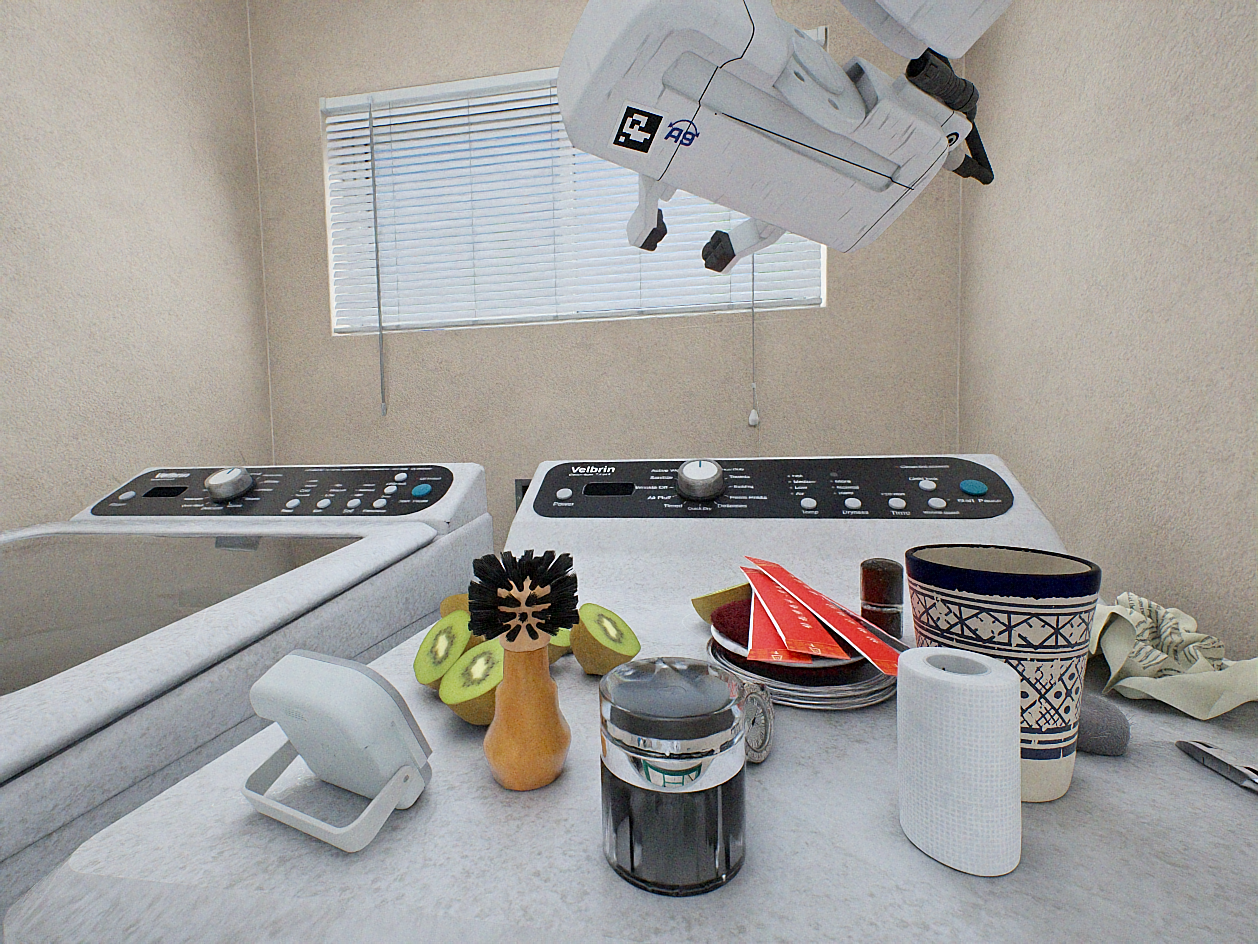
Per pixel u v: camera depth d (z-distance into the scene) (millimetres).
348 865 232
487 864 230
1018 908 206
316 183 1459
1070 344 835
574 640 410
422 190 1421
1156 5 678
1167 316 658
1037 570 303
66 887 231
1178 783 279
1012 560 313
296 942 207
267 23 1461
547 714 283
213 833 254
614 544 710
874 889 214
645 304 1330
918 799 233
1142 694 359
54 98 1044
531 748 274
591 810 262
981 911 204
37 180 1015
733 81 234
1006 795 219
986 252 1090
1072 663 255
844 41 1226
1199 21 619
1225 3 589
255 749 324
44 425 1017
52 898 229
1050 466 887
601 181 1338
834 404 1264
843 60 1228
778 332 1278
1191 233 626
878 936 194
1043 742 258
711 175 270
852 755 305
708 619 504
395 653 471
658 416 1334
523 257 1383
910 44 218
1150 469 685
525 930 200
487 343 1400
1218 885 216
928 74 257
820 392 1268
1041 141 908
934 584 275
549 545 723
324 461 1494
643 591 634
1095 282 780
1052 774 261
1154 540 681
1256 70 555
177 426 1257
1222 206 589
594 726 341
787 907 207
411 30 1395
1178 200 643
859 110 255
